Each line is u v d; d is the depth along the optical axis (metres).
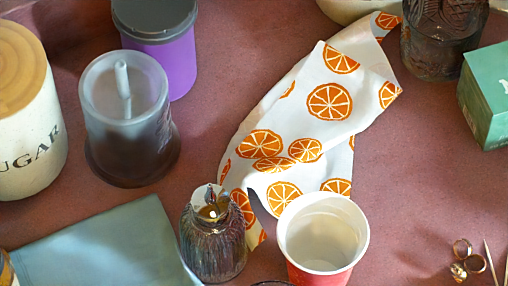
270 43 1.438
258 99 1.404
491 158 1.371
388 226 1.334
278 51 1.433
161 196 1.350
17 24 1.265
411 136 1.383
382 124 1.390
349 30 1.394
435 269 1.312
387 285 1.304
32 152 1.284
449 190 1.353
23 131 1.248
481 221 1.337
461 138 1.382
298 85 1.406
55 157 1.328
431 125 1.389
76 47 1.435
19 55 1.243
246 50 1.433
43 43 1.402
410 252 1.321
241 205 1.298
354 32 1.389
